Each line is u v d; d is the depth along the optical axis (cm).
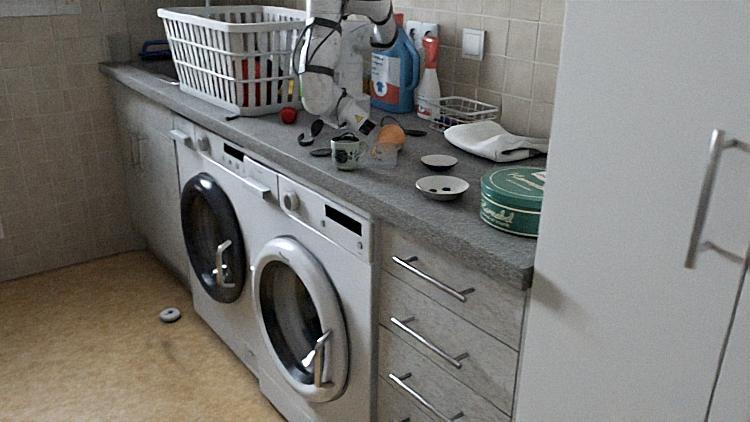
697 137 75.5
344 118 151.4
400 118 189.3
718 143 69.5
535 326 103.2
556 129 91.5
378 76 196.0
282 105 192.2
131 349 231.4
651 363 87.3
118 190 295.2
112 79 273.8
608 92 83.6
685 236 79.4
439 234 114.5
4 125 258.4
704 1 71.6
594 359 95.0
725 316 77.5
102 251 299.5
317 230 153.4
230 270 200.3
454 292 114.5
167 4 282.9
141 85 231.4
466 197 128.8
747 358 76.5
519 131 175.1
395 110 194.2
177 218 244.1
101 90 277.1
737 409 78.9
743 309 75.6
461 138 155.2
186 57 205.8
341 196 138.3
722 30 70.7
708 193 71.6
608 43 82.1
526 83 169.6
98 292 269.2
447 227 114.5
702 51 72.9
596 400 96.4
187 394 208.6
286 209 164.0
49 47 259.7
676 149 77.9
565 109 89.5
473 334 119.2
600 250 90.0
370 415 154.1
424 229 117.6
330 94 147.0
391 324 140.7
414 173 142.3
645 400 89.4
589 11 83.3
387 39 165.9
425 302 129.0
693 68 74.1
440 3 188.6
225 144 192.3
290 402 190.7
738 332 76.7
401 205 124.1
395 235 132.2
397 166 146.7
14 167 265.5
